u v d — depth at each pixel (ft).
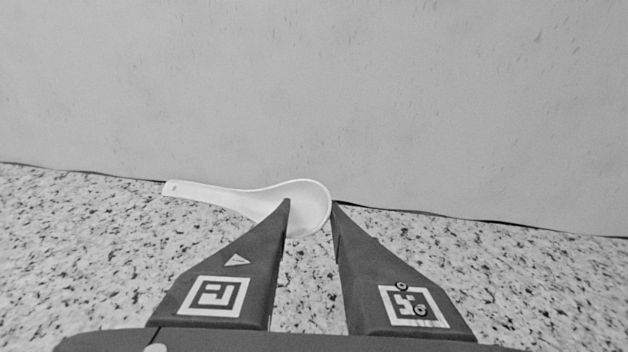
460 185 1.845
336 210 0.610
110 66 1.645
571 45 1.330
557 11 1.259
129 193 1.983
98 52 1.604
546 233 1.922
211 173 2.047
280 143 1.807
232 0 1.387
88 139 1.983
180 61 1.604
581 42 1.322
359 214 1.957
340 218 0.562
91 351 0.219
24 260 1.498
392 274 0.368
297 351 0.226
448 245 1.776
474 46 1.393
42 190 1.951
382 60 1.477
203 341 0.229
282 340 0.235
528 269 1.662
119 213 1.820
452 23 1.334
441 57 1.423
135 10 1.471
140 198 1.948
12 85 1.775
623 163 1.620
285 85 1.591
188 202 1.946
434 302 0.320
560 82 1.431
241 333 0.238
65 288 1.386
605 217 1.839
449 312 0.307
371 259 0.404
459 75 1.475
